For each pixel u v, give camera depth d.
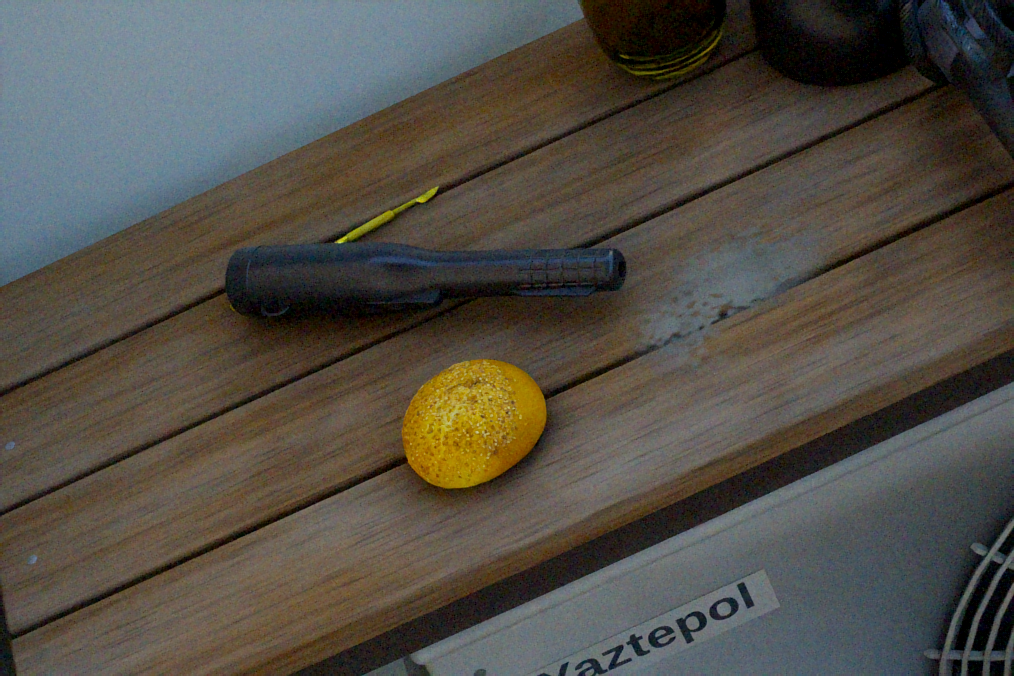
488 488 1.428
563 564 1.424
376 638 1.424
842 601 1.581
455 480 1.420
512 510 1.413
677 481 1.395
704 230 1.497
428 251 1.510
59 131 1.651
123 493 1.514
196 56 1.642
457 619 1.431
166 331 1.588
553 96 1.608
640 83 1.590
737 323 1.445
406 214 1.584
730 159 1.525
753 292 1.454
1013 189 1.441
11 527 1.526
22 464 1.556
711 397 1.418
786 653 1.599
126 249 1.647
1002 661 2.015
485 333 1.501
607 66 1.609
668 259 1.491
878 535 1.552
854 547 1.553
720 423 1.404
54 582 1.488
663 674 1.582
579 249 1.476
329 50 1.664
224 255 1.613
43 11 1.593
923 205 1.455
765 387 1.410
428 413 1.426
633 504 1.397
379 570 1.416
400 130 1.633
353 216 1.598
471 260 1.493
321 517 1.454
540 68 1.628
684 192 1.521
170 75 1.646
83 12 1.601
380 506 1.445
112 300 1.621
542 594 1.435
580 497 1.403
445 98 1.638
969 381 1.413
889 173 1.478
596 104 1.591
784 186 1.498
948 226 1.439
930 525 1.558
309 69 1.670
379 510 1.443
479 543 1.406
